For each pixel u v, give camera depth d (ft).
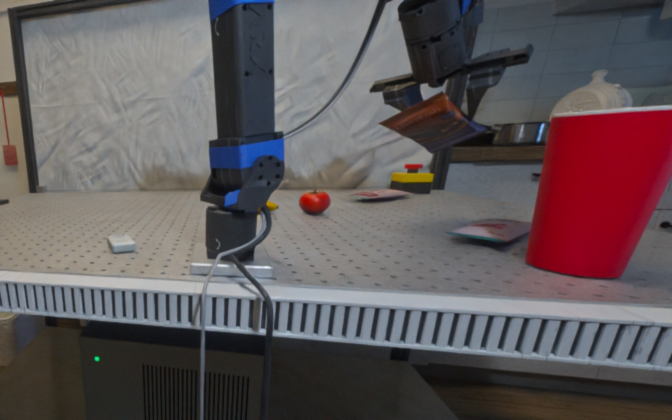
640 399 3.922
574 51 4.478
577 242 1.116
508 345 0.974
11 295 1.364
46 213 2.756
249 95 1.157
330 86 3.258
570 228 1.122
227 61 1.165
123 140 3.892
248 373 2.346
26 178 6.953
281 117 3.424
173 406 2.572
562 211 1.132
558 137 1.126
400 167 3.307
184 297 1.181
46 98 3.967
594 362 0.931
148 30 3.510
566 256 1.142
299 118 3.391
